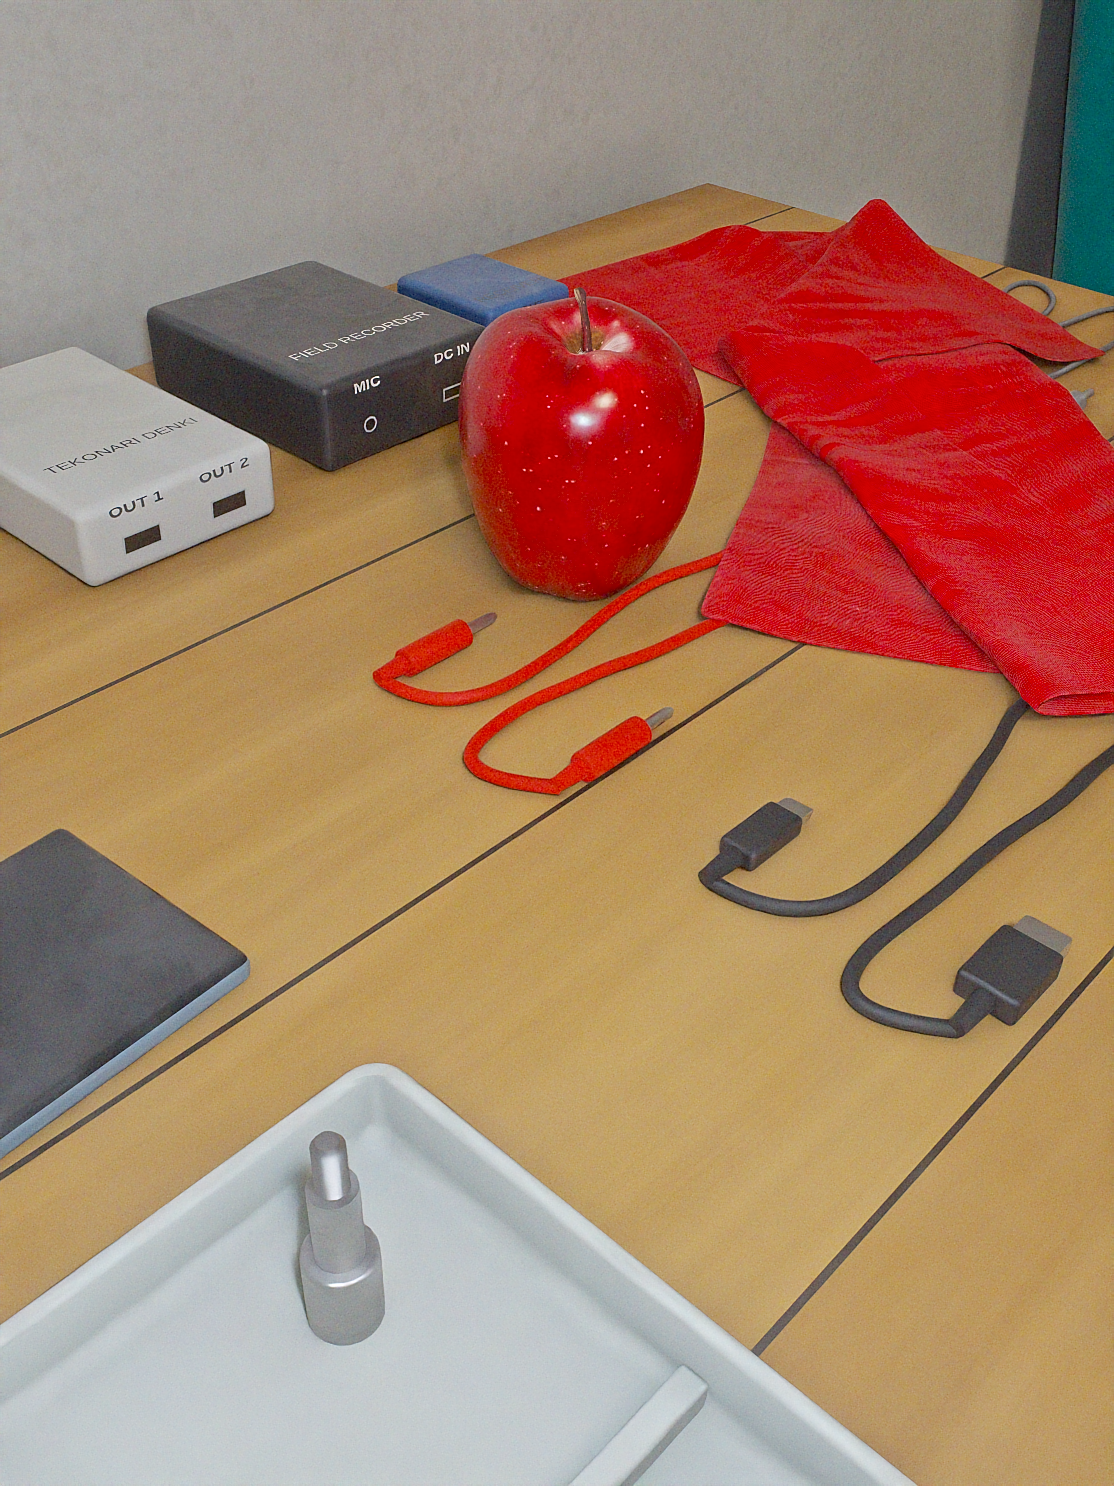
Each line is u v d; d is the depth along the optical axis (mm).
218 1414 246
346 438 528
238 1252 270
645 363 422
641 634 450
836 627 454
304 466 536
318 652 438
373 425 534
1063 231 1103
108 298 613
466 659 437
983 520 507
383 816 378
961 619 448
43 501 458
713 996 330
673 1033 321
